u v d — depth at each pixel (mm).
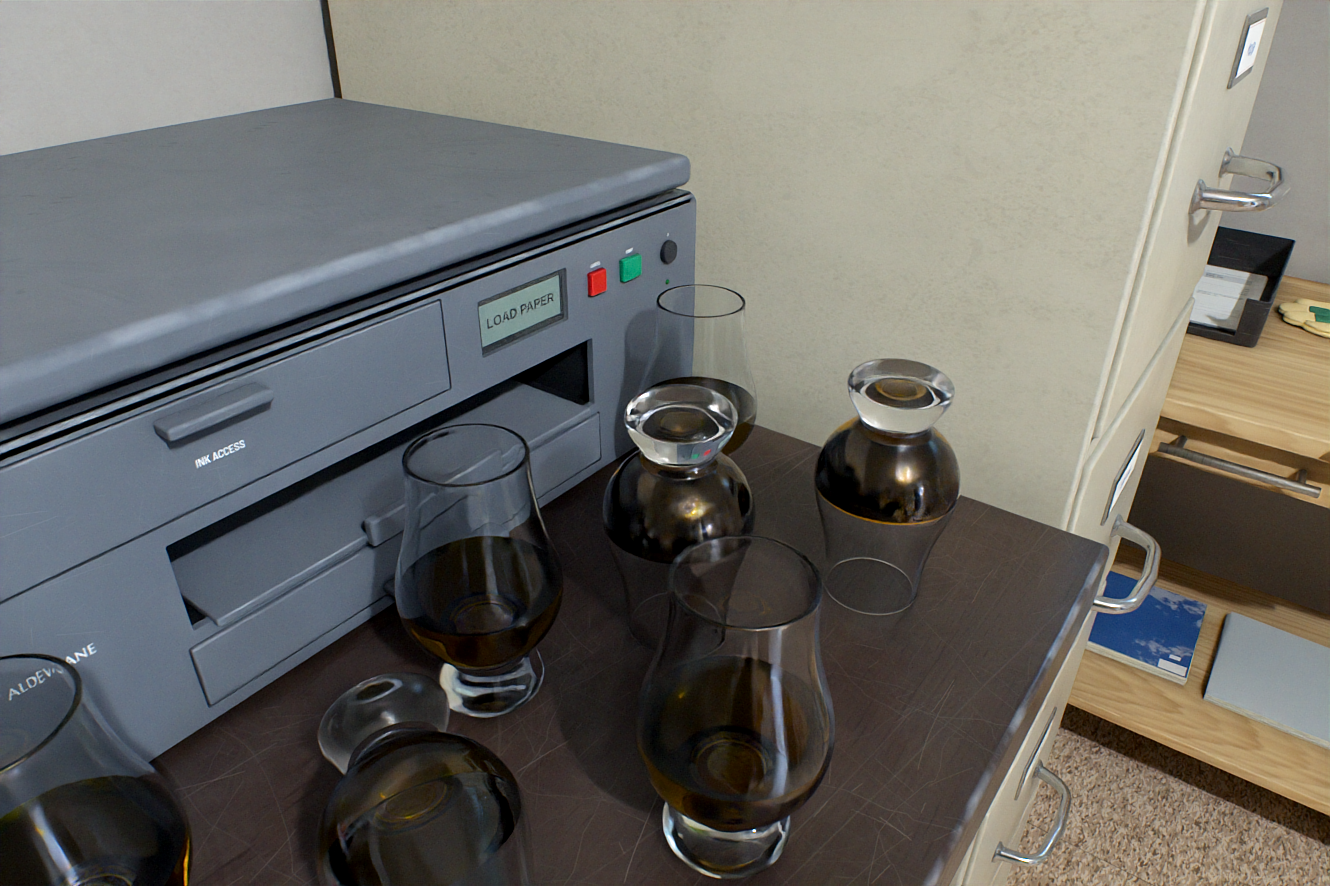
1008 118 451
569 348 504
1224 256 1415
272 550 381
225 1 692
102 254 354
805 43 499
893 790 340
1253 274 1379
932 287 513
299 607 377
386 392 380
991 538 481
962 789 340
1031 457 517
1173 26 393
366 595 406
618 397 521
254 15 714
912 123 482
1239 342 1153
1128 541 1755
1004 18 434
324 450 364
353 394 367
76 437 283
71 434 281
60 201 424
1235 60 497
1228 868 1335
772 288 578
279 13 730
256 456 339
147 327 294
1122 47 408
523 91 637
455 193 433
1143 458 806
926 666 397
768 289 580
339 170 474
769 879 307
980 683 388
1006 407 514
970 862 695
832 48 491
